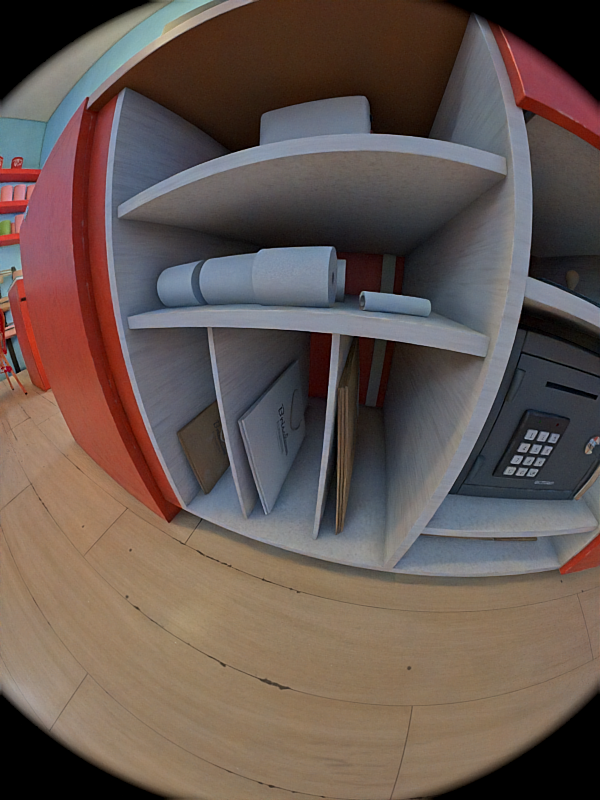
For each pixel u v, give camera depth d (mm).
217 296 262
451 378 231
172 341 354
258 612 319
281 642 268
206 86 127
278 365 483
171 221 260
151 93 107
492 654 169
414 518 262
